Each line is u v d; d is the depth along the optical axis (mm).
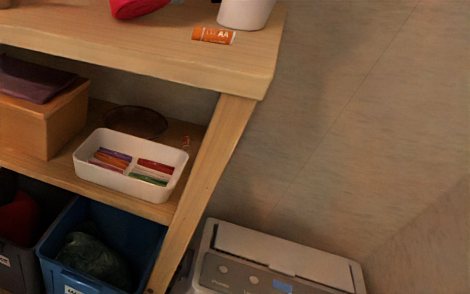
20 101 571
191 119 776
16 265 918
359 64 573
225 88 353
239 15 422
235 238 720
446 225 605
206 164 432
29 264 879
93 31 414
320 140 679
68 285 850
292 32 587
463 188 601
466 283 522
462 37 499
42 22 434
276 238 734
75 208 969
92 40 389
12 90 578
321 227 802
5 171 1067
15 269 941
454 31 498
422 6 497
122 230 1048
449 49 513
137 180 527
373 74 573
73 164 626
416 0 496
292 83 637
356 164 677
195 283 644
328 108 636
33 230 995
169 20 458
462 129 567
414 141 608
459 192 606
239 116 374
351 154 669
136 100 809
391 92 578
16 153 646
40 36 412
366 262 796
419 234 662
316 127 667
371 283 747
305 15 564
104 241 1122
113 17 461
